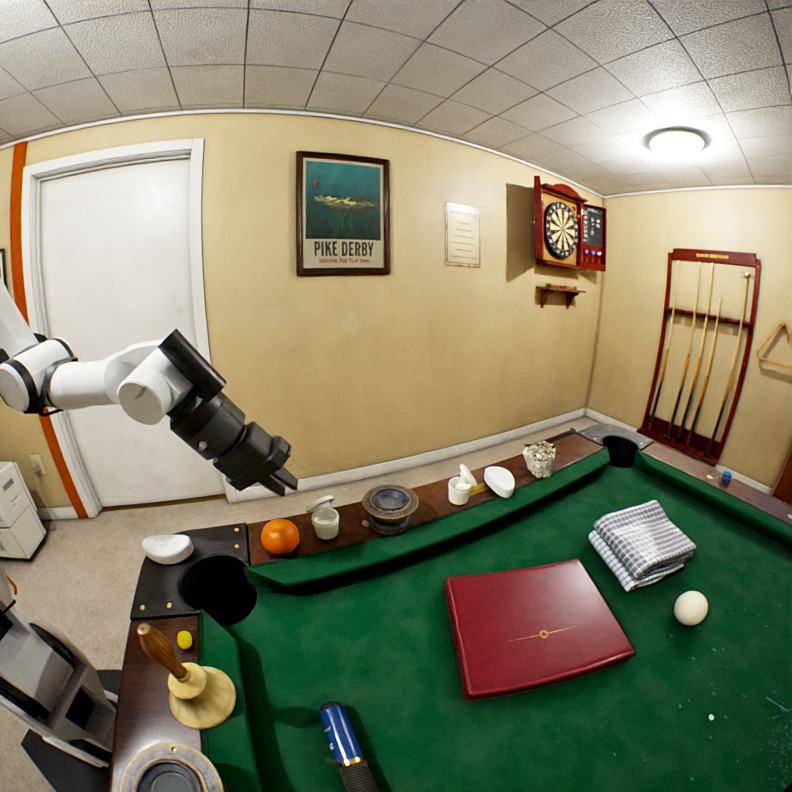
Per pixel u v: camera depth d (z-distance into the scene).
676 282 1.834
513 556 0.504
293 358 1.693
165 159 1.203
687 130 0.912
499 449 2.380
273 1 0.560
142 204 1.240
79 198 1.083
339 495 1.880
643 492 0.618
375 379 1.910
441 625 0.384
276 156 1.366
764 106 0.474
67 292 1.186
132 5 0.408
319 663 0.324
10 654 0.201
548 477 0.669
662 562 0.357
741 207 1.220
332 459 1.943
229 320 1.513
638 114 0.960
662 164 1.368
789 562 0.272
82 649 0.674
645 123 1.011
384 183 1.598
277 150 1.357
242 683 0.259
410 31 0.747
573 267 2.187
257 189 1.384
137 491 1.585
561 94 1.002
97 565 1.096
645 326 2.198
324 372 1.780
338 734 0.215
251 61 0.854
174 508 1.632
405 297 1.845
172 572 0.400
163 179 1.246
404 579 0.475
